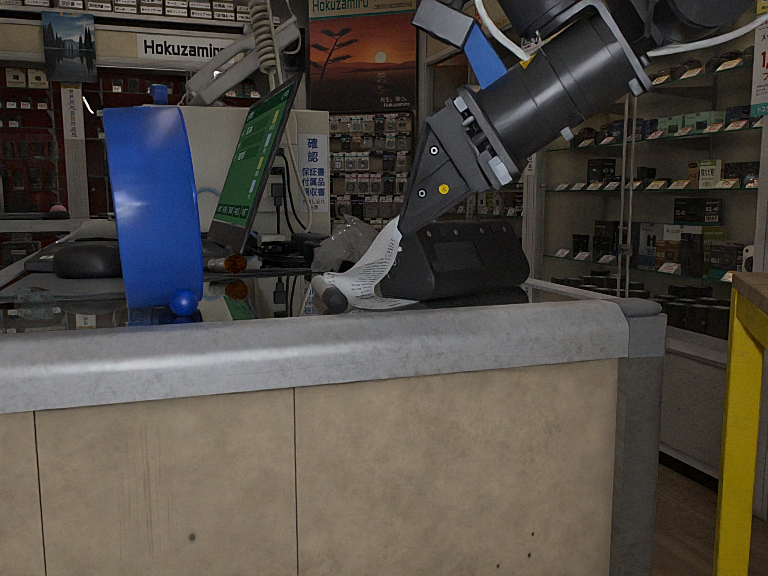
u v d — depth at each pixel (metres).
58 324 0.552
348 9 4.772
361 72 4.806
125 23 4.545
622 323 0.573
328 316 0.525
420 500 0.545
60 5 4.380
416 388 0.531
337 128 4.787
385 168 4.727
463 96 0.477
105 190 4.998
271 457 0.501
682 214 2.872
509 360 0.541
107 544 0.472
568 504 0.591
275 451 0.501
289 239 1.243
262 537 0.507
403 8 4.663
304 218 1.380
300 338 0.491
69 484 0.459
